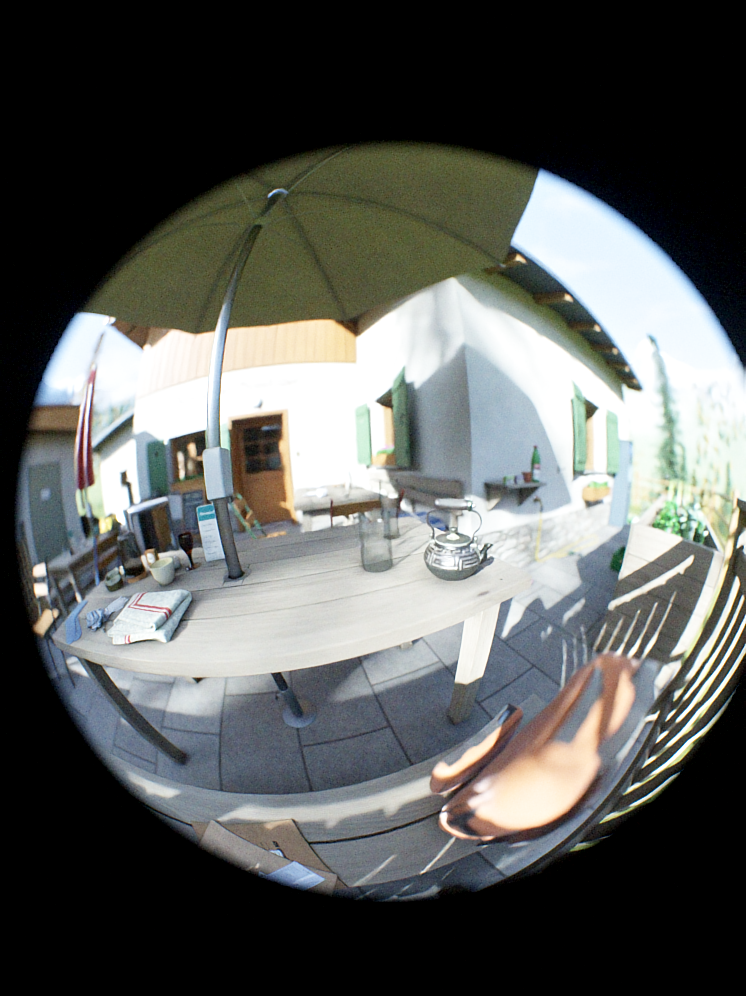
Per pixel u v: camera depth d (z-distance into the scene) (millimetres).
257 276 714
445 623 444
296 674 1028
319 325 3284
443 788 198
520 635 1229
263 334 2939
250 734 608
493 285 1318
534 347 1633
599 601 1339
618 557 1654
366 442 3535
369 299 1150
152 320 484
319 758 573
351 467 4234
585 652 937
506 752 158
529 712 401
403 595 507
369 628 402
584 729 99
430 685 975
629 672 121
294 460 3809
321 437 3899
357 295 1114
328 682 998
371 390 3296
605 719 96
